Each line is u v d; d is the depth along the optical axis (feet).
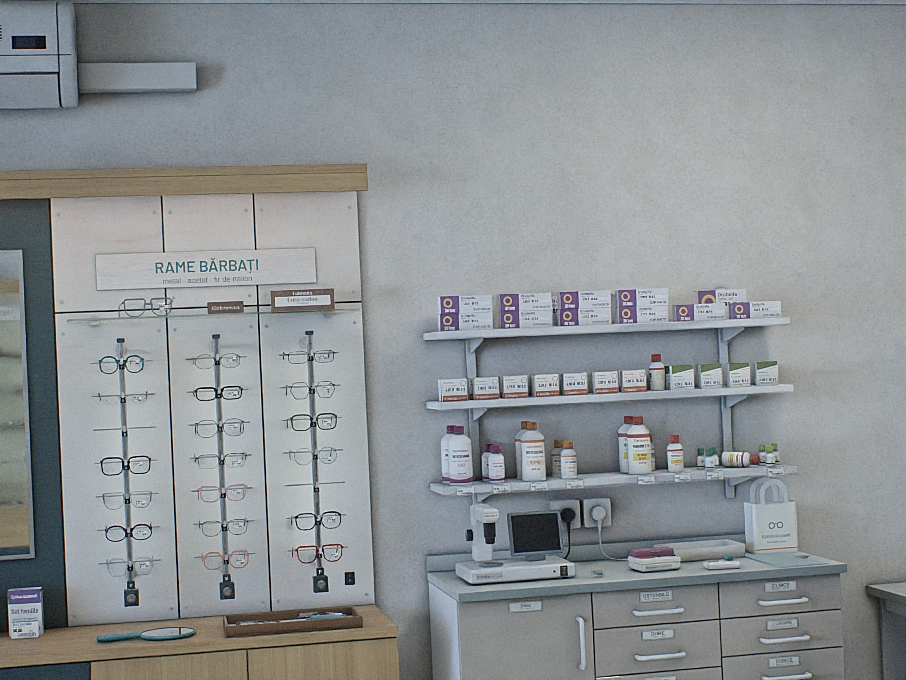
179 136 14.980
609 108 15.844
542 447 15.034
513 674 14.027
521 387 15.004
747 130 16.134
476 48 15.583
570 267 15.722
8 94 14.265
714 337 16.008
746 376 15.484
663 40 15.976
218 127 15.056
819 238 16.264
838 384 16.267
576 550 15.616
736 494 16.015
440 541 15.390
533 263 15.646
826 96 16.319
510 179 15.620
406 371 15.364
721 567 14.573
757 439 16.074
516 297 14.993
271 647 13.669
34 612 14.229
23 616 14.216
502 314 14.956
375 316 15.316
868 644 16.265
